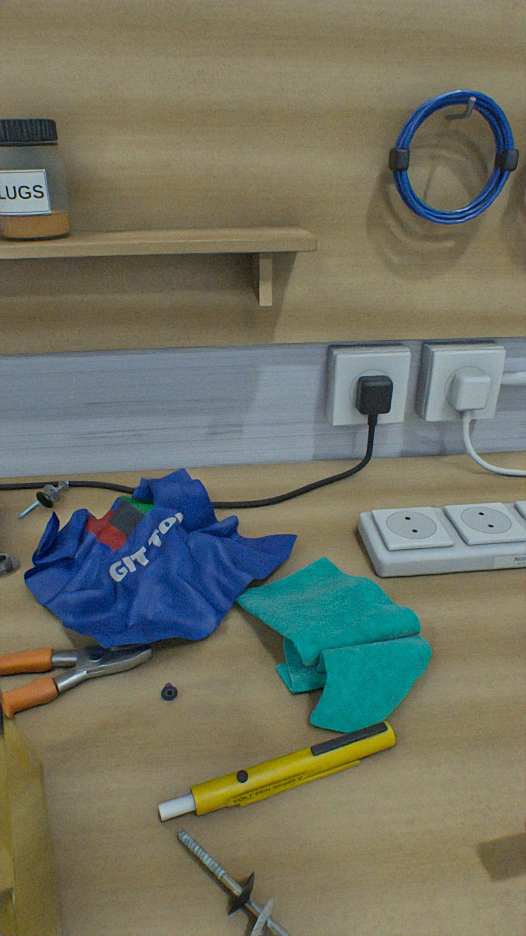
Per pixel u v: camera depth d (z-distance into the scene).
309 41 0.518
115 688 0.424
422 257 0.618
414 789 0.354
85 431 0.692
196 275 0.606
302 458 0.736
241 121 0.544
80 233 0.556
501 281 0.638
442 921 0.291
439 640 0.463
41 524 0.611
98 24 0.497
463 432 0.680
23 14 0.489
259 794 0.345
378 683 0.399
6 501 0.651
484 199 0.574
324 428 0.720
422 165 0.576
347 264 0.615
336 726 0.389
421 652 0.421
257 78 0.528
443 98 0.520
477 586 0.520
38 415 0.677
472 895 0.301
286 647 0.451
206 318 0.627
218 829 0.334
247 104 0.538
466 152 0.574
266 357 0.671
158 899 0.301
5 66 0.505
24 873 0.254
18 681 0.429
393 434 0.733
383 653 0.411
